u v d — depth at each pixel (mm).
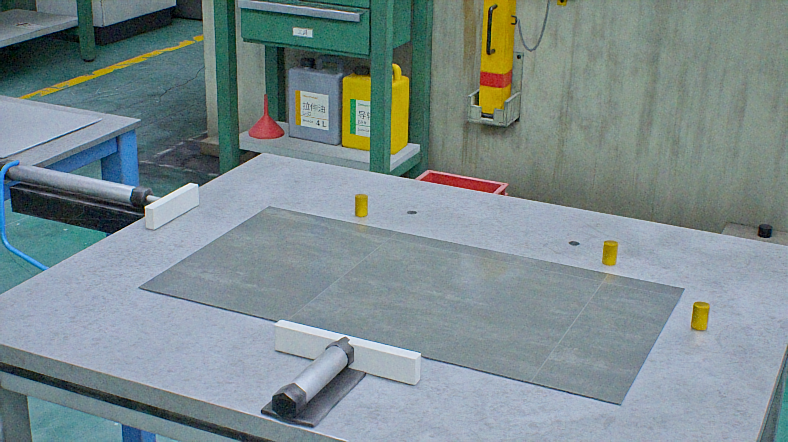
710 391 994
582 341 1071
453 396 977
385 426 931
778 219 3487
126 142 1694
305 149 3717
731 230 3494
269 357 1034
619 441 918
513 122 3754
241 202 1389
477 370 1020
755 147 3445
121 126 1666
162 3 6037
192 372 1006
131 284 1169
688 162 3548
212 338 1065
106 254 1237
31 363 1038
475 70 3750
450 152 3889
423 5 3621
